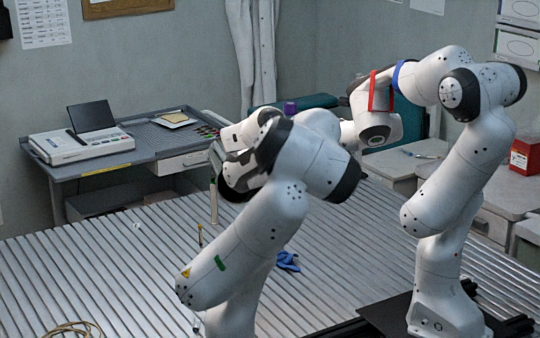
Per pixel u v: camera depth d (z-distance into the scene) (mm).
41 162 3340
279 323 2189
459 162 1837
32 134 3559
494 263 2480
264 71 4067
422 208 1885
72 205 3682
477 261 2492
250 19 3932
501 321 2194
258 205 1510
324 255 2547
